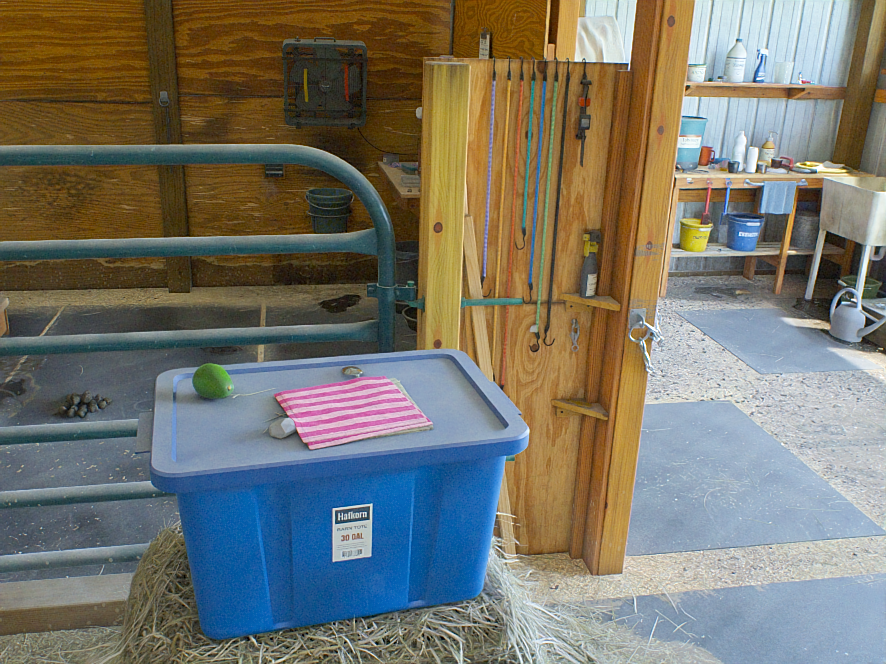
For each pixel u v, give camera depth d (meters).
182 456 1.473
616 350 2.521
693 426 3.902
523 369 2.636
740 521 3.146
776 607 2.676
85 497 2.409
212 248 2.226
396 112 5.517
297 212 5.629
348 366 1.845
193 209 5.501
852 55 6.015
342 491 1.528
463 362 1.905
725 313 5.520
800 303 5.779
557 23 3.449
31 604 2.438
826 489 3.391
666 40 2.213
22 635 2.442
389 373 1.856
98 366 4.350
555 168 2.427
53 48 5.029
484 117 2.339
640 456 3.607
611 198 2.448
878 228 5.177
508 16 3.997
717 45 5.805
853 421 4.013
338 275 5.832
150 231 5.503
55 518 3.022
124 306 5.270
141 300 5.393
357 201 5.675
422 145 2.336
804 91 5.807
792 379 4.489
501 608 1.736
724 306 5.675
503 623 1.730
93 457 3.449
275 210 5.598
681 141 5.622
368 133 5.532
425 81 2.249
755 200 6.176
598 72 2.352
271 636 1.615
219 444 1.520
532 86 2.321
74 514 3.050
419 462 1.521
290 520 1.524
